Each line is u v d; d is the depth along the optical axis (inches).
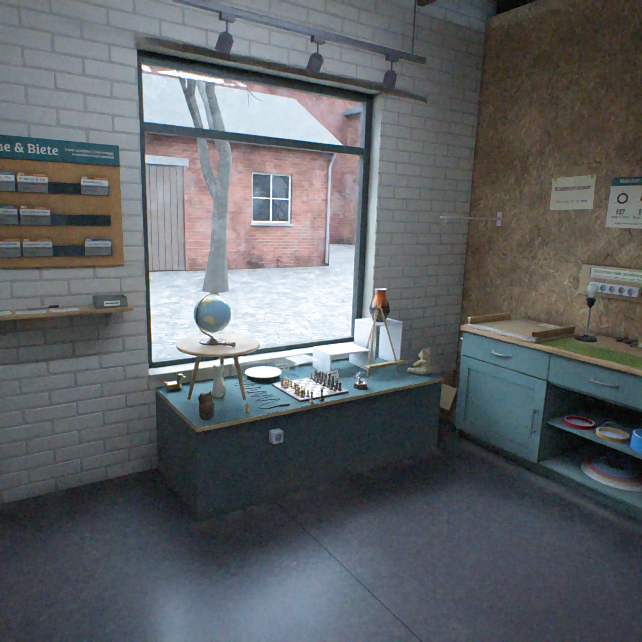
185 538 95.99
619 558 94.23
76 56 97.49
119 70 101.81
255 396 113.42
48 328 103.55
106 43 99.80
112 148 103.02
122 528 98.38
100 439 113.32
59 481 110.14
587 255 133.16
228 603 80.45
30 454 106.10
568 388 114.86
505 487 117.91
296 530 99.48
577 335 125.70
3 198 94.85
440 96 147.95
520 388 124.57
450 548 95.54
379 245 145.92
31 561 88.49
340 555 92.60
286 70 120.87
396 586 85.30
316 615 78.61
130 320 112.08
